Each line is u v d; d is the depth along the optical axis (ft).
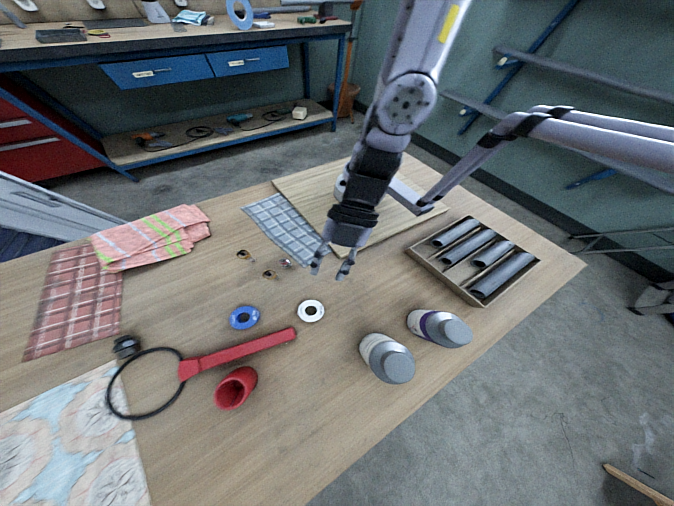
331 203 1.521
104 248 1.152
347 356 1.017
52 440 0.806
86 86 4.222
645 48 2.765
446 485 2.482
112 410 0.855
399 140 0.508
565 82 3.470
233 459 0.803
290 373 0.967
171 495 0.745
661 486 2.559
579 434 2.801
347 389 0.943
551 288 1.272
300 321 1.098
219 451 0.813
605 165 3.446
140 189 4.969
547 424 2.845
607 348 3.431
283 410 0.891
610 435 2.809
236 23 3.401
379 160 0.556
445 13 0.362
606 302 3.886
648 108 3.022
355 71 6.660
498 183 5.350
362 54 6.088
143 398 0.893
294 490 0.765
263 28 3.616
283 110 6.071
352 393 0.935
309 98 6.744
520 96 4.006
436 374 0.991
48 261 1.222
